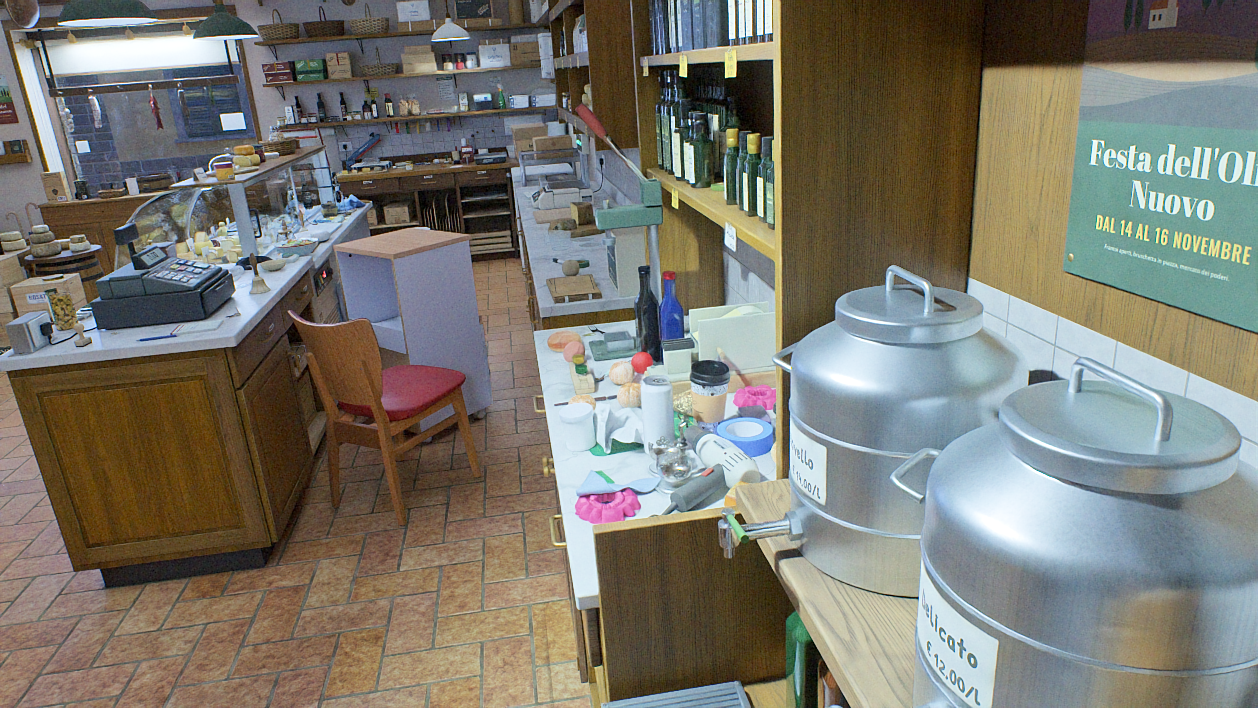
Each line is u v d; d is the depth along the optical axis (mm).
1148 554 572
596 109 3655
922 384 897
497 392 4586
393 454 3227
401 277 3700
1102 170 908
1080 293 972
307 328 3068
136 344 2701
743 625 1323
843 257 1173
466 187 8182
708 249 2595
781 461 1266
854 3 1063
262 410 3002
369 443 3255
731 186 1751
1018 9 1025
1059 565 590
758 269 2253
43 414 2731
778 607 1322
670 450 1684
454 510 3371
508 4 7574
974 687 672
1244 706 596
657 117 2381
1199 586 557
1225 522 583
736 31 1569
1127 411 660
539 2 7567
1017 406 688
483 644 2568
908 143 1134
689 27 1895
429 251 3797
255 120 7692
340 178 7336
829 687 1095
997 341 966
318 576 2981
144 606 2872
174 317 2909
